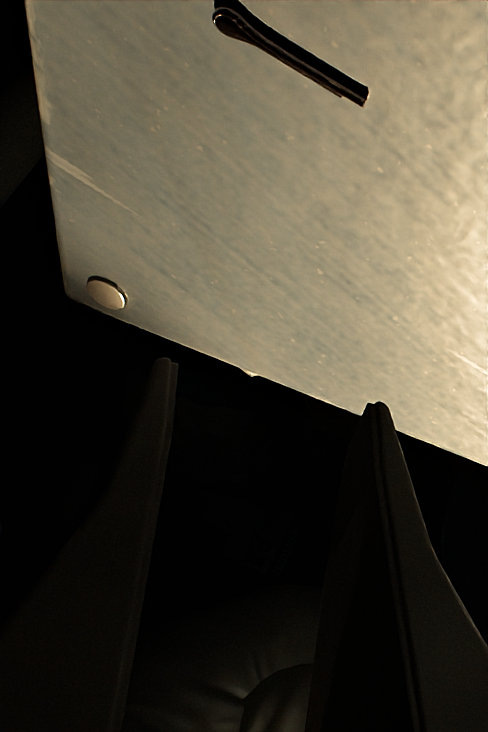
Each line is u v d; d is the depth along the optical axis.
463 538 1.177
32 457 2.389
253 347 0.341
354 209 0.281
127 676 0.125
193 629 0.855
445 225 0.277
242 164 0.281
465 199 0.268
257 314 0.327
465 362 0.316
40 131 0.773
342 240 0.292
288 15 0.241
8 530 2.596
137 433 0.148
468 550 1.170
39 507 2.580
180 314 0.338
